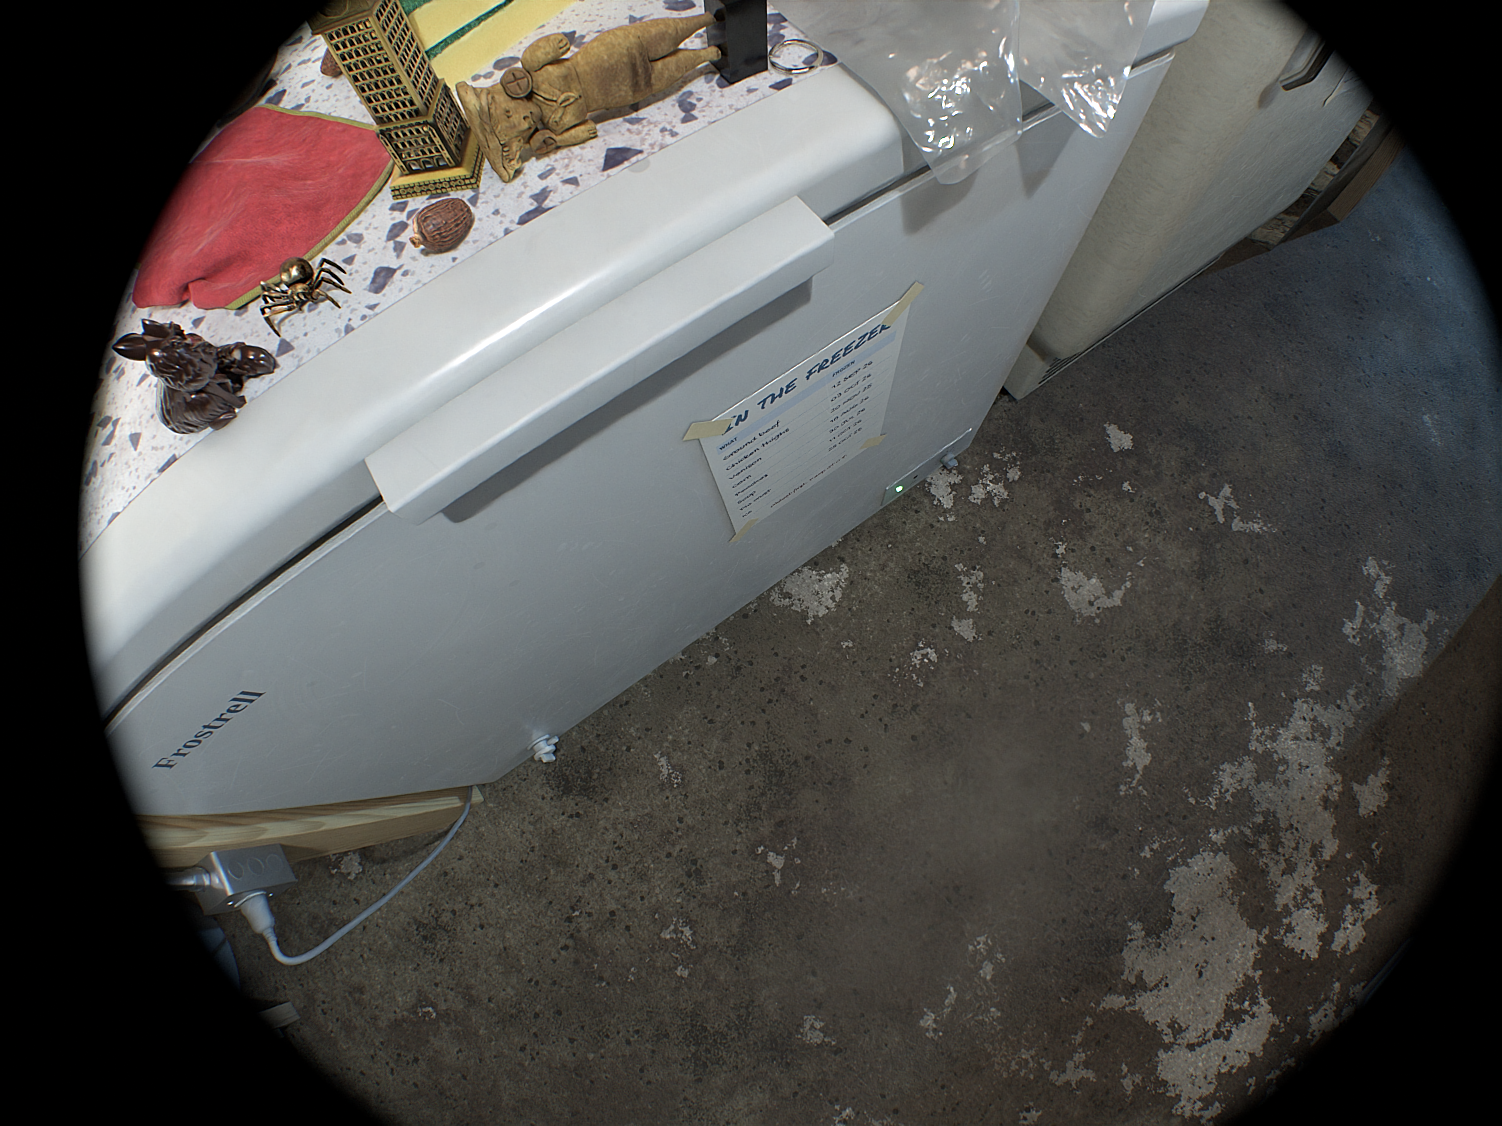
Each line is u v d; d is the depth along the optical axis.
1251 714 1.053
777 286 0.329
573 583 0.572
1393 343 1.280
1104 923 0.961
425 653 0.498
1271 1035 0.890
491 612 0.515
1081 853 0.995
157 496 0.267
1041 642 1.097
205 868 0.491
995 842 1.003
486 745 0.808
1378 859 0.969
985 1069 0.900
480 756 0.832
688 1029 0.924
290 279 0.284
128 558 0.257
